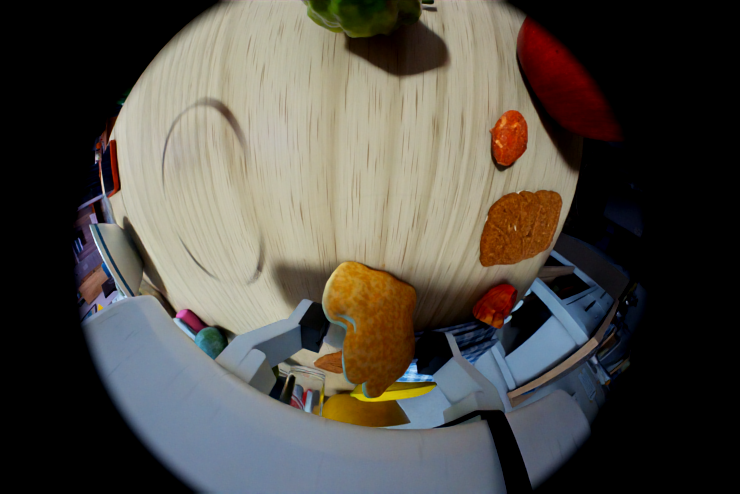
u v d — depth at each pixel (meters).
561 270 0.432
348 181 0.056
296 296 0.092
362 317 0.055
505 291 0.072
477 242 0.068
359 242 0.070
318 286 0.086
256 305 0.101
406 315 0.070
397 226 0.065
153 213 0.054
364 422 0.181
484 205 0.057
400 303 0.071
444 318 0.104
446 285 0.084
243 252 0.074
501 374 0.394
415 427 0.297
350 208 0.062
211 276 0.087
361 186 0.057
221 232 0.067
